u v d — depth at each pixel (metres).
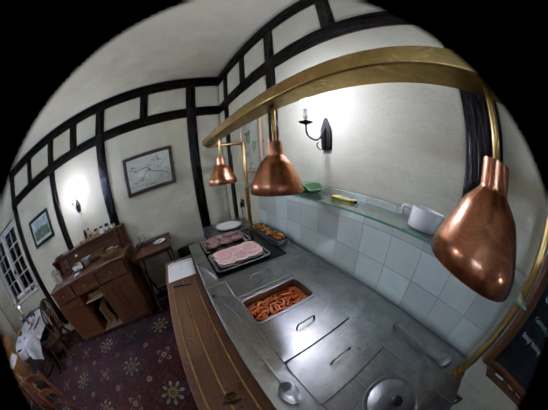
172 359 1.375
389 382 0.401
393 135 0.427
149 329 1.661
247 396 0.491
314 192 0.764
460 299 0.395
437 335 0.506
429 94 0.198
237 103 1.161
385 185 0.567
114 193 1.328
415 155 0.398
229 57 0.803
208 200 2.085
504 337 0.180
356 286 0.825
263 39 0.471
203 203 2.057
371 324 0.623
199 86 1.182
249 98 0.997
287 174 0.466
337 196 0.647
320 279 0.892
